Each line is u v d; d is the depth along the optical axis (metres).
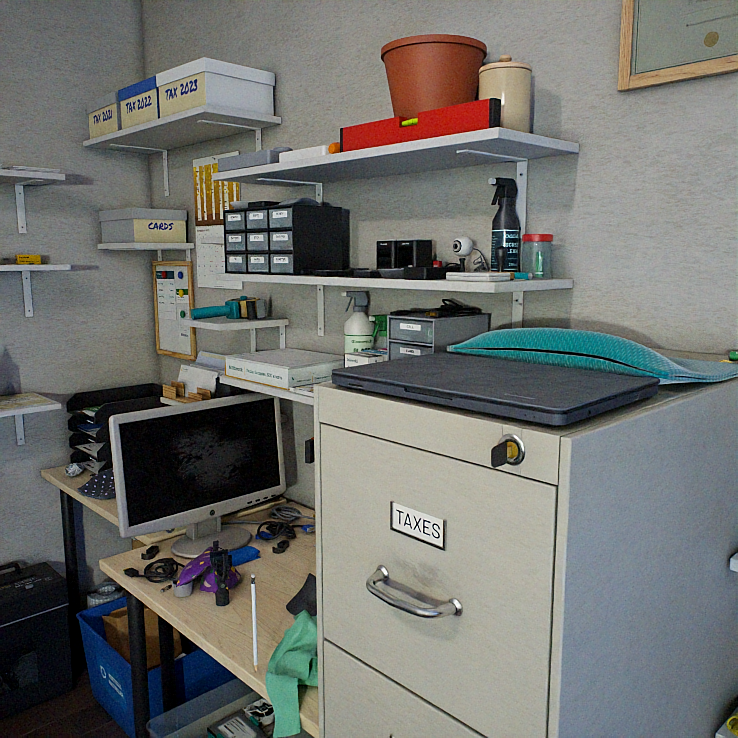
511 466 0.694
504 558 0.714
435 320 1.362
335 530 0.912
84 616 2.355
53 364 2.456
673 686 0.892
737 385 0.928
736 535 0.994
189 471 1.763
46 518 2.500
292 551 1.778
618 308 1.324
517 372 0.863
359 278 1.458
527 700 0.712
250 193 2.156
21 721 2.251
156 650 2.381
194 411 1.769
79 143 2.431
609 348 0.902
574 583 0.678
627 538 0.749
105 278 2.548
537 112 1.403
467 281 1.266
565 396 0.716
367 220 1.793
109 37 2.461
